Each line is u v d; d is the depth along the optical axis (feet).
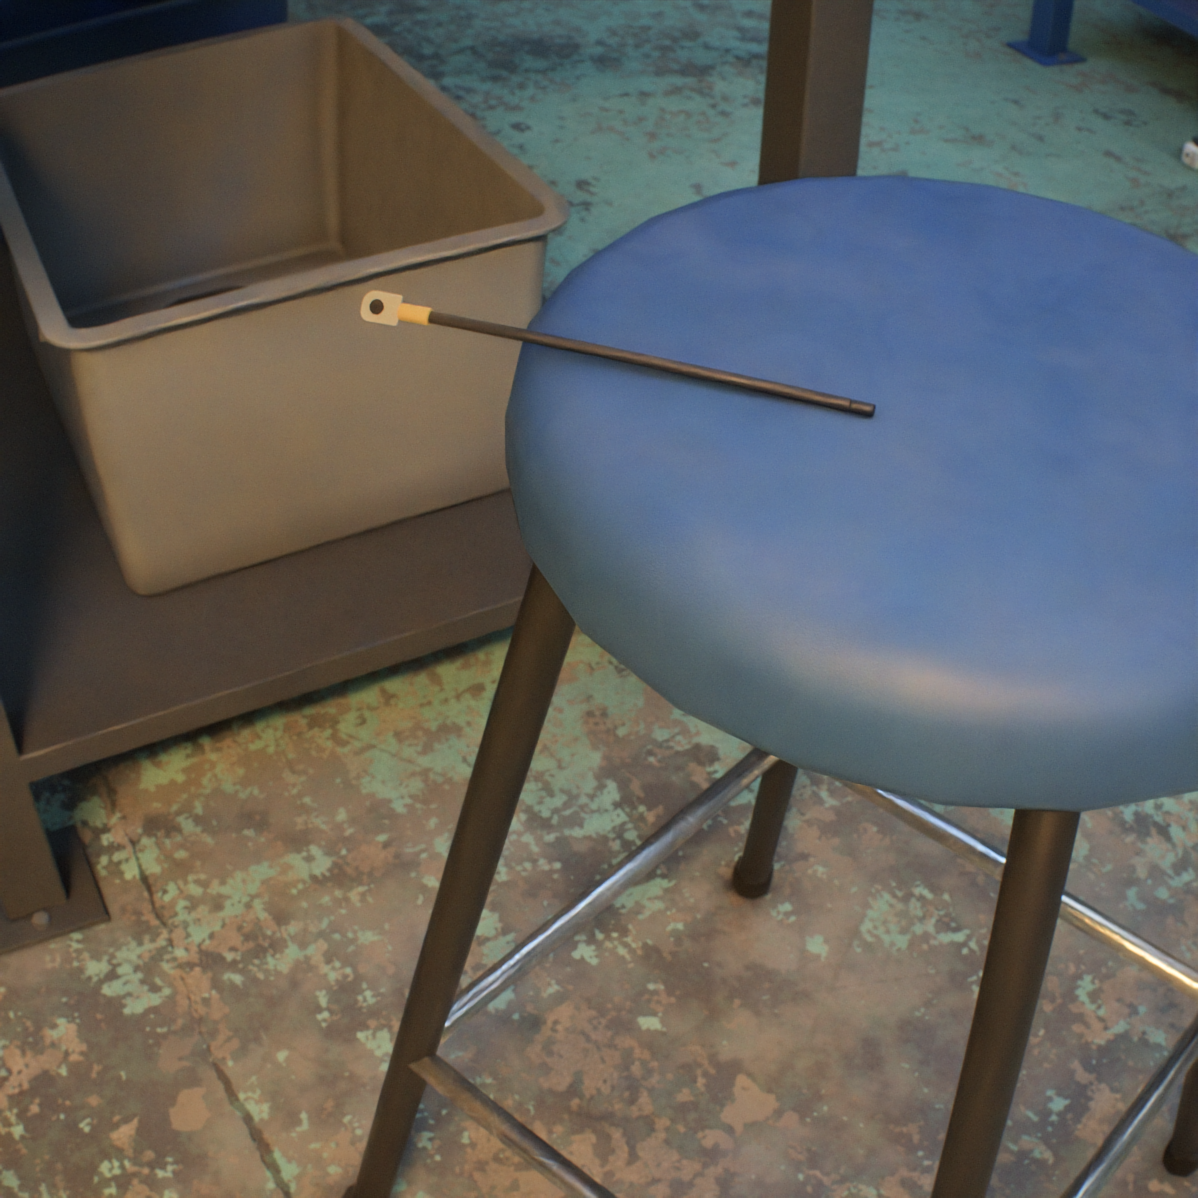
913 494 1.614
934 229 2.068
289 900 3.736
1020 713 1.439
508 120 7.138
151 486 3.543
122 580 3.807
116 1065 3.340
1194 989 2.766
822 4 3.165
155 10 4.764
